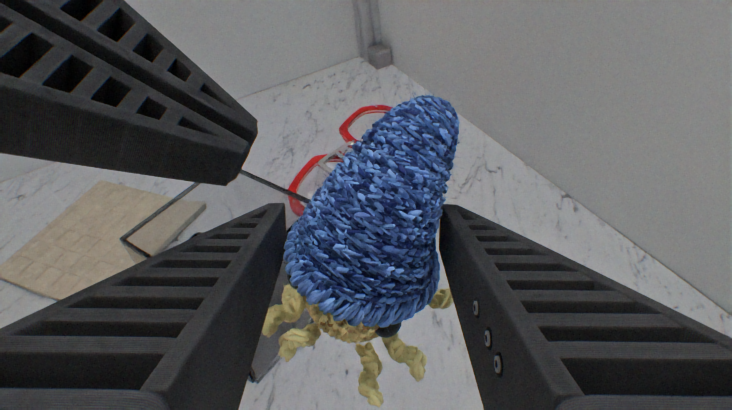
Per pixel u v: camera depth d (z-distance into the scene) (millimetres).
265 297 110
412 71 512
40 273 366
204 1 461
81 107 102
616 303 79
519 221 359
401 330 306
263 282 108
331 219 113
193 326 69
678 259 306
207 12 468
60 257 377
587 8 294
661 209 303
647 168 300
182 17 460
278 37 512
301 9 507
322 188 117
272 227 118
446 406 269
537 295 81
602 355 64
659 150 288
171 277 87
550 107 354
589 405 54
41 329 71
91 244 383
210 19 473
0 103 98
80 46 114
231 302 82
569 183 367
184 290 81
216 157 118
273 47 516
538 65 348
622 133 307
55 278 362
